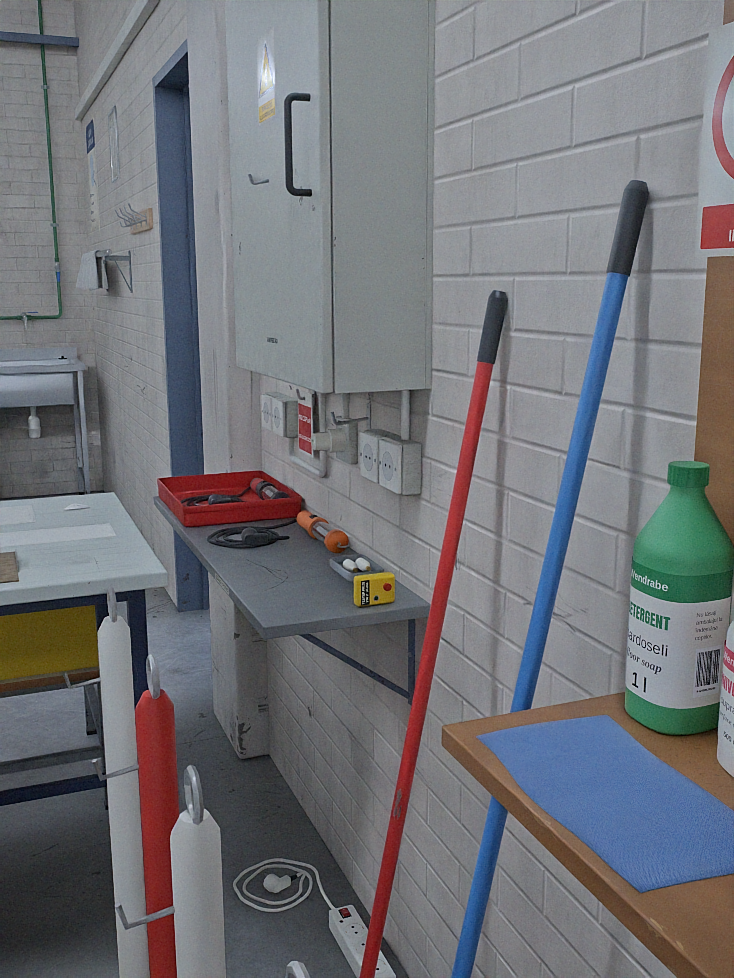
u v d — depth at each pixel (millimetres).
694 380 1011
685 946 631
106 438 6059
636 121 1065
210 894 803
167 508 2396
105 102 4912
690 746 902
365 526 1943
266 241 1764
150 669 1056
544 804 800
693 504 898
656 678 917
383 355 1563
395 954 1979
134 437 4900
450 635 1614
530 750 893
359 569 1865
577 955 1319
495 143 1350
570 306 1211
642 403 1094
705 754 886
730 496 953
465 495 1379
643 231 1068
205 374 2803
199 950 808
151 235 3973
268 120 1692
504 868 1499
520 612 1389
